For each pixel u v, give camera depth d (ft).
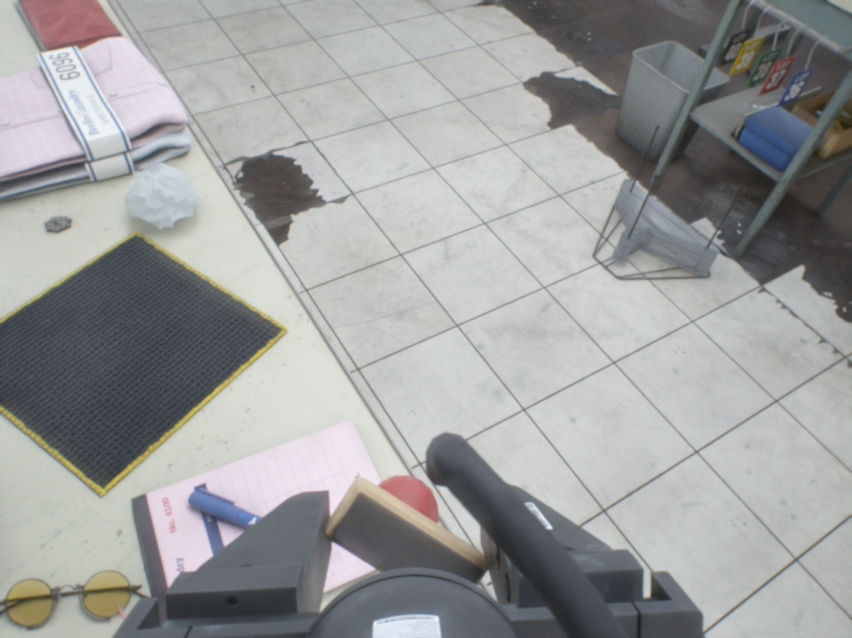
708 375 6.204
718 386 6.133
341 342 6.083
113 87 3.015
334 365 2.350
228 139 7.801
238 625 0.542
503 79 9.158
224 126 7.951
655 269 7.041
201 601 0.561
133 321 2.382
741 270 7.147
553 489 5.334
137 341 2.329
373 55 9.261
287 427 2.179
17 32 3.518
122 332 2.348
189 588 0.566
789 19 5.583
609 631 0.211
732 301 6.848
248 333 2.393
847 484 5.597
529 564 0.217
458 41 9.709
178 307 2.440
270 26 9.512
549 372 6.066
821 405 6.097
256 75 8.696
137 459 2.053
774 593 4.956
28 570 1.831
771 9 5.680
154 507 1.947
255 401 2.230
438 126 8.329
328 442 2.126
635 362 6.227
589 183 7.871
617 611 0.547
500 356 6.133
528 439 5.604
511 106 8.755
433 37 9.720
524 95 8.950
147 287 2.487
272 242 6.804
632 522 5.214
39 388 2.179
